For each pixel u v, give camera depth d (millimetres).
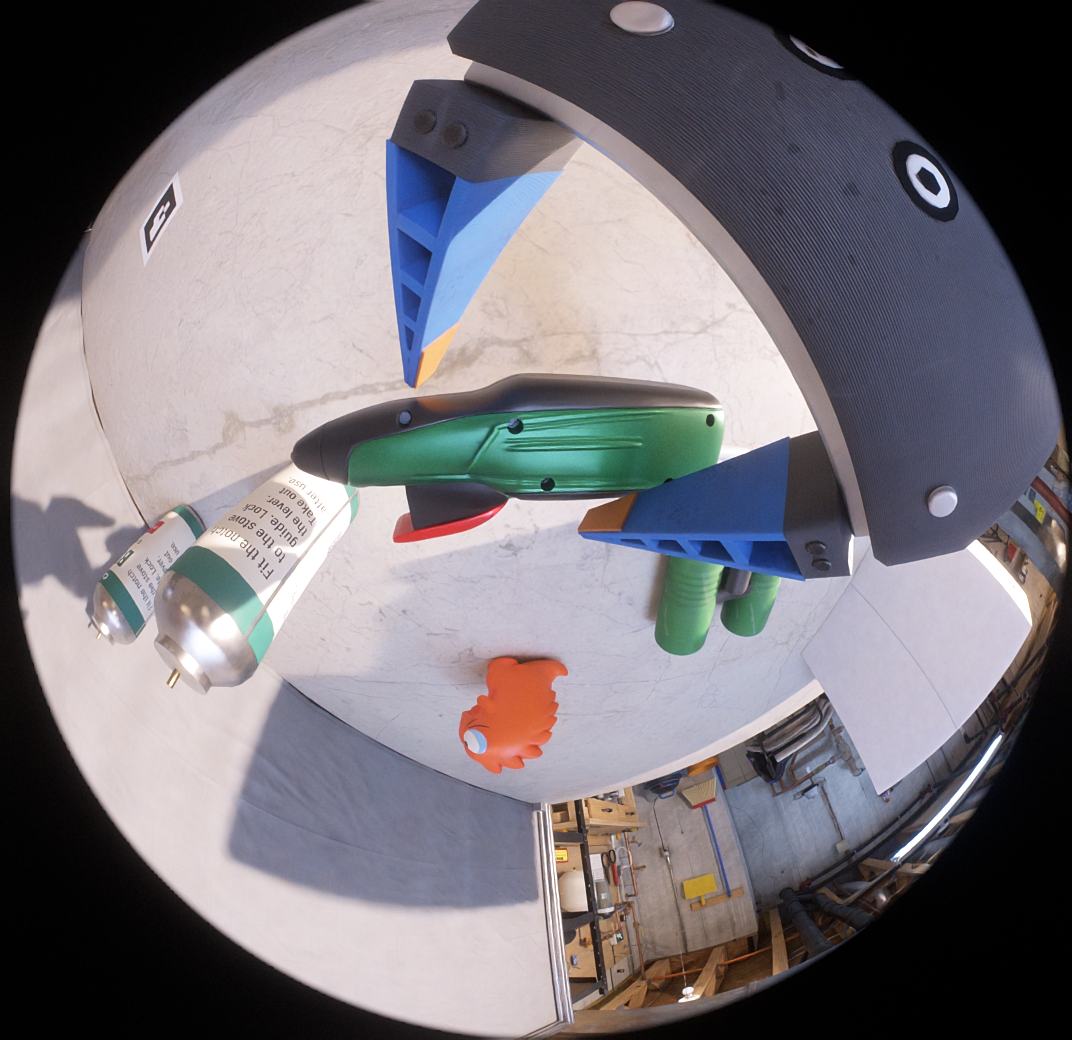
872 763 185
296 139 84
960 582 144
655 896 1247
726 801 2111
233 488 221
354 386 198
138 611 121
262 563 121
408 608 294
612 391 94
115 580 101
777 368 207
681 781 2169
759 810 1833
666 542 91
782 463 62
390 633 310
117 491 176
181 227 83
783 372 208
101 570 125
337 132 93
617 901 1107
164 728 131
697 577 237
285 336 172
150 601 140
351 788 343
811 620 375
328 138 95
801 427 231
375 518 247
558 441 96
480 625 308
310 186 117
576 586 291
